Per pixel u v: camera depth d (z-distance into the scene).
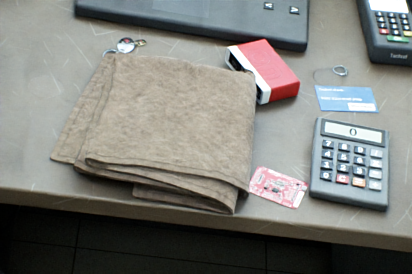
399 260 1.857
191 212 1.456
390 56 1.723
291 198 1.494
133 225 2.453
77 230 2.420
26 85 1.582
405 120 1.646
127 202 1.449
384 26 1.741
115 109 1.531
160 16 1.706
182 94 1.567
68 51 1.649
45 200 1.448
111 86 1.565
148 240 2.428
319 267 2.443
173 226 2.451
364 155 1.557
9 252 2.132
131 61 1.604
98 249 2.390
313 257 2.462
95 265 2.357
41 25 1.684
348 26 1.794
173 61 1.604
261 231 1.476
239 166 1.487
